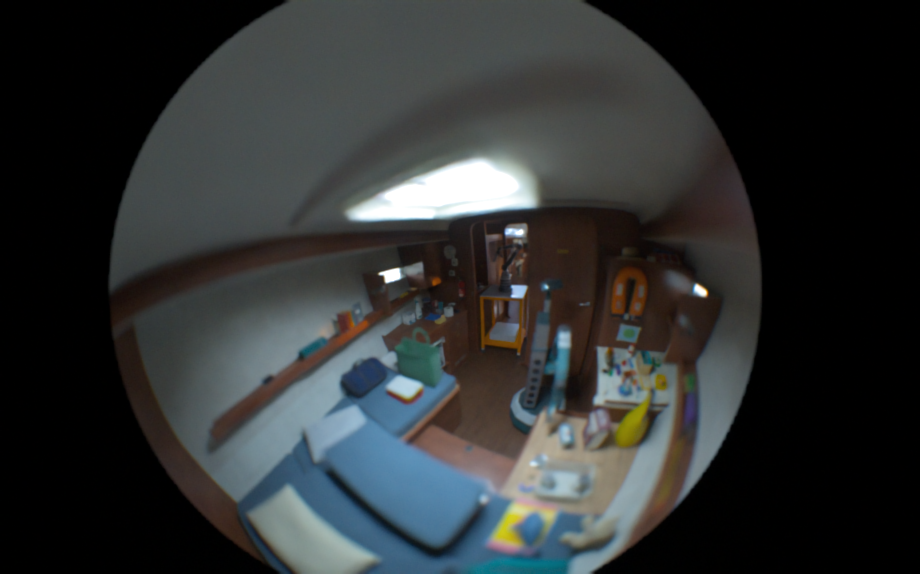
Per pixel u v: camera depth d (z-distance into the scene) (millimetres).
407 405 1270
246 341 841
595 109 120
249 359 821
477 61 89
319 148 212
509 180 395
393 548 257
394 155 318
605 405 812
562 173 484
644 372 839
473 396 2077
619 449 558
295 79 68
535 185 593
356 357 1719
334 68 74
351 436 762
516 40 53
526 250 7363
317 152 222
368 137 225
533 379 1393
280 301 1167
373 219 1206
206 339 579
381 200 490
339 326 1565
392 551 241
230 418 479
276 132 130
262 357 913
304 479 531
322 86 92
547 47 51
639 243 1260
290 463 668
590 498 366
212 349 600
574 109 139
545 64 74
